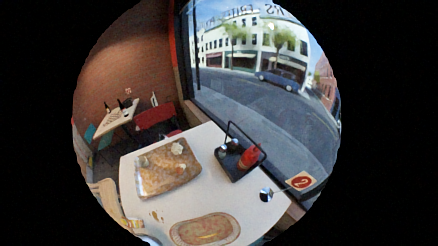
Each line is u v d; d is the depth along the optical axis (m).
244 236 0.082
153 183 0.262
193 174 0.312
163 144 0.436
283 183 0.301
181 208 0.199
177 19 0.527
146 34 0.644
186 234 0.108
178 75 1.058
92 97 0.512
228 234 0.106
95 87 0.502
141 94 1.145
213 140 0.458
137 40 0.625
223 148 0.316
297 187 0.094
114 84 0.762
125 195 0.174
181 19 0.533
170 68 1.198
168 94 1.437
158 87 1.265
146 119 0.655
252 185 0.256
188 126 1.629
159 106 0.691
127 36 0.467
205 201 0.225
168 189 0.238
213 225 0.146
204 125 0.558
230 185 0.270
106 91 0.704
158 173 0.303
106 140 0.713
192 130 0.524
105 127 0.542
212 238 0.097
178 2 0.312
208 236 0.103
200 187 0.270
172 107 0.765
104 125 0.564
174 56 0.929
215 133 0.499
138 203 0.171
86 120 0.492
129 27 0.368
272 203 0.170
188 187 0.268
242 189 0.250
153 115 0.695
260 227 0.097
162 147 0.403
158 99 1.377
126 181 0.233
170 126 1.637
